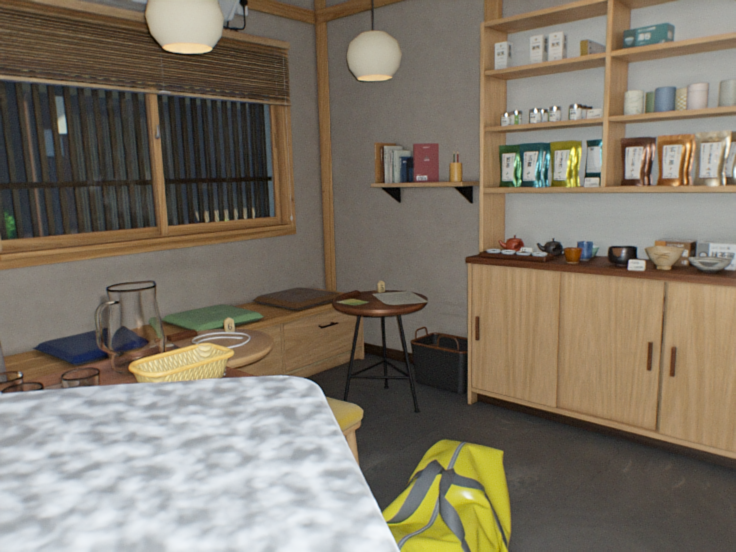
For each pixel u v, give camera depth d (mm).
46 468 401
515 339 2773
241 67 3332
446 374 3160
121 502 356
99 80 2769
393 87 3446
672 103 2321
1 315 2579
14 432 462
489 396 2980
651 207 2597
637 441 2515
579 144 2658
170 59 3006
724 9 2314
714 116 2349
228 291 3469
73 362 2405
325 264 4038
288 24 3619
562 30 2742
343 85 3701
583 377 2599
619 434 2562
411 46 3321
